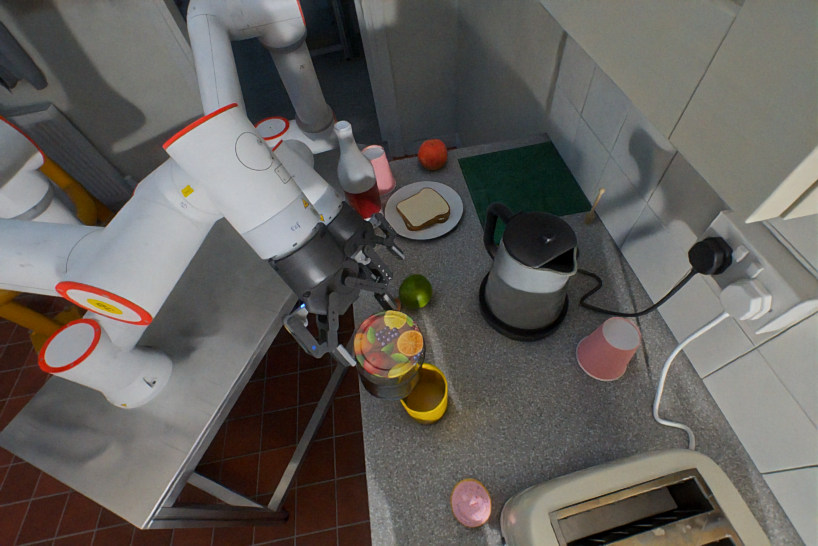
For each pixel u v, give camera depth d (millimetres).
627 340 607
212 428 863
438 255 872
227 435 1549
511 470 606
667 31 213
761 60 164
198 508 883
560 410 653
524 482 595
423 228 916
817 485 487
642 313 678
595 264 819
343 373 1531
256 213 357
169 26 1699
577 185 961
